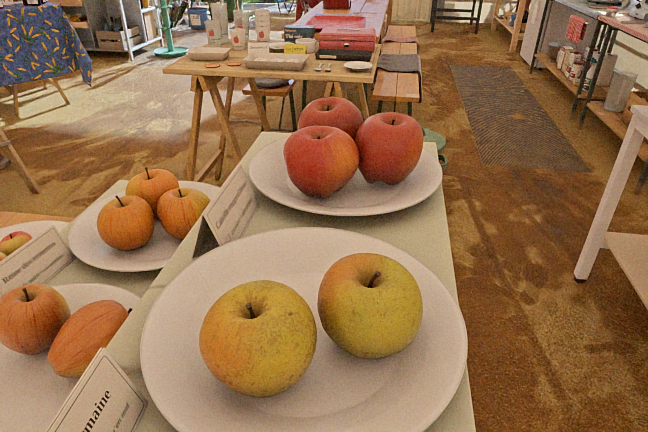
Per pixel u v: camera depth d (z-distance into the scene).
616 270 1.911
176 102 3.782
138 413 0.269
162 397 0.261
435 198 0.496
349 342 0.279
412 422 0.249
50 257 0.535
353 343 0.277
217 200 0.402
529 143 3.074
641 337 1.592
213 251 0.380
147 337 0.299
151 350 0.291
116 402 0.255
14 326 0.389
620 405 1.360
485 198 2.429
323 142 0.445
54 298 0.414
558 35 4.493
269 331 0.248
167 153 2.910
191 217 0.565
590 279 1.861
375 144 0.466
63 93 3.672
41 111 3.595
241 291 0.275
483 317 1.676
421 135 0.481
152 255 0.571
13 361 0.428
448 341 0.301
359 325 0.269
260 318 0.254
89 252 0.553
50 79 3.672
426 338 0.311
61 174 2.656
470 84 4.261
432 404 0.258
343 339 0.280
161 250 0.580
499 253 2.012
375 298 0.271
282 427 0.258
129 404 0.264
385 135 0.463
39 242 0.525
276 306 0.261
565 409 1.350
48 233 0.537
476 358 1.514
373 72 1.711
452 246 2.056
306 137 0.457
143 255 0.571
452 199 2.418
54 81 3.593
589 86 3.379
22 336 0.394
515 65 4.892
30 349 0.408
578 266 1.825
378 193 0.503
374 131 0.468
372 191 0.507
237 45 2.016
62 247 0.551
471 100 3.859
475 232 2.153
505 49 5.570
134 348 0.316
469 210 2.323
